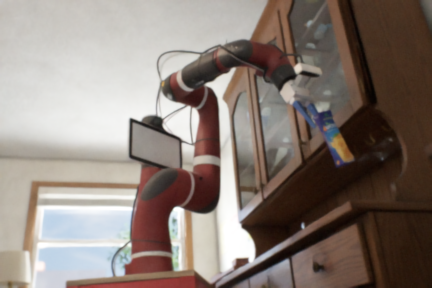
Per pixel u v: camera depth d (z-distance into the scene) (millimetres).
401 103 1284
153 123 1586
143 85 3093
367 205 1075
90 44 2653
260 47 1320
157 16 2467
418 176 1178
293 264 1434
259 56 1316
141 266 1323
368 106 1283
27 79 2944
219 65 1355
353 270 1090
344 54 1392
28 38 2570
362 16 1416
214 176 1559
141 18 2474
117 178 4193
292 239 1381
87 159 4192
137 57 2797
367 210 1075
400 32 1425
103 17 2449
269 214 2257
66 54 2727
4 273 2968
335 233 1222
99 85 3060
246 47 1287
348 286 1108
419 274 1035
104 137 3792
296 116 1750
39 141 3787
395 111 1264
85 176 4128
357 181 1825
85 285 1180
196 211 1514
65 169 4112
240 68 2510
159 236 1367
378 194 1680
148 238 1356
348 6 1423
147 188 1395
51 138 3749
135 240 1366
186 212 4188
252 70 2300
